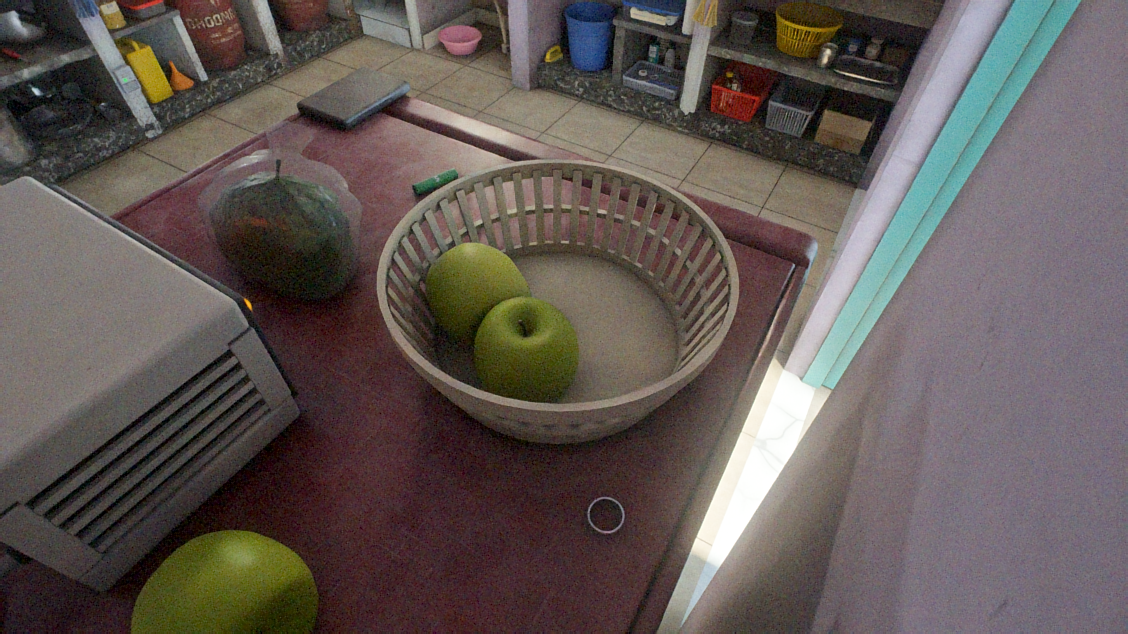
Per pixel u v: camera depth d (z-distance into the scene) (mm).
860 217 1556
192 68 3015
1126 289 175
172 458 293
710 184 2803
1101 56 285
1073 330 196
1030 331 229
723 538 1657
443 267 376
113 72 2631
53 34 2587
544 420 299
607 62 3368
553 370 341
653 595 306
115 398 251
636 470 352
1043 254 249
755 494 1750
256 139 578
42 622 287
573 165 438
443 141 586
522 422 326
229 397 306
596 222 509
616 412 301
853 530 351
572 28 3127
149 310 277
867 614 269
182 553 253
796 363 2017
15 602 292
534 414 295
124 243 307
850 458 442
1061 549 152
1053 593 148
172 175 2702
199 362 280
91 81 2786
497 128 612
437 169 553
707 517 1697
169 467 291
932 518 243
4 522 233
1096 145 244
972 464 228
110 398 249
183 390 282
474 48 3636
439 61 3562
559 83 3315
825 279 1963
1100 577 134
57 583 299
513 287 376
